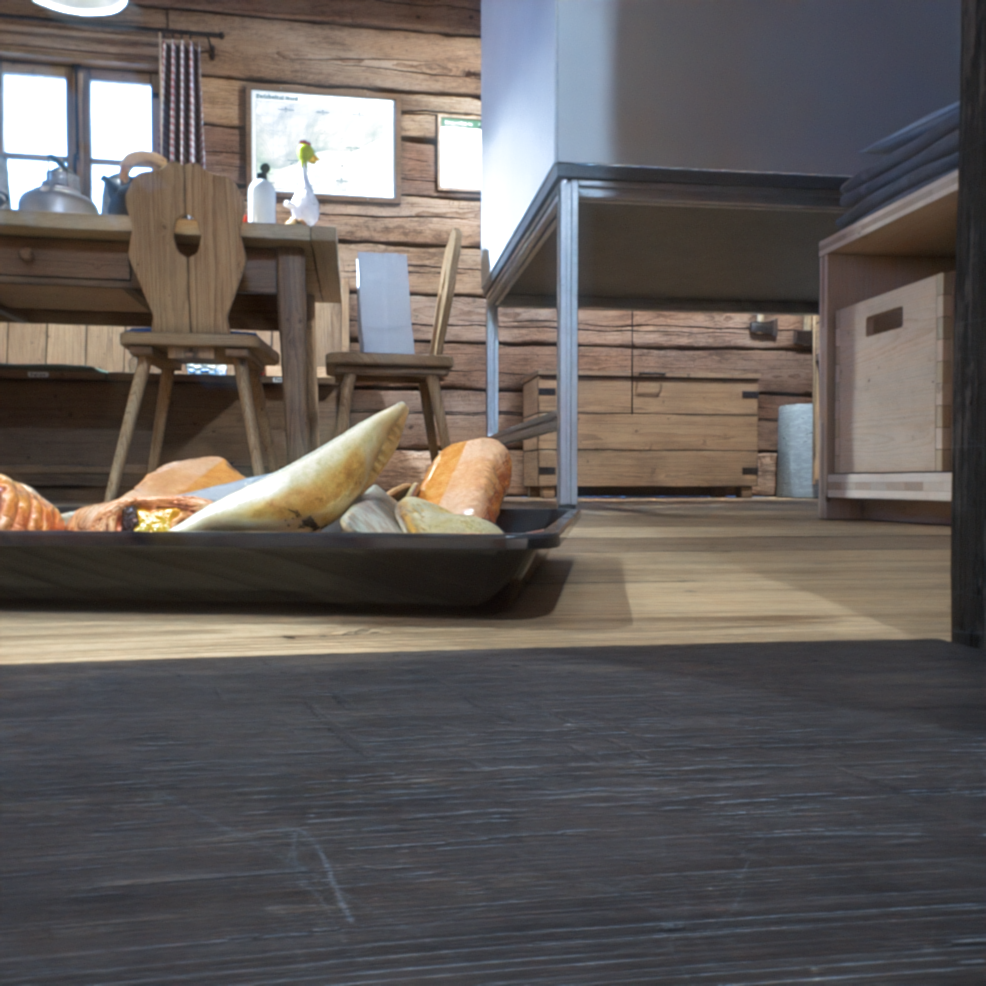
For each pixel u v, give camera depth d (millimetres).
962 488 344
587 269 2612
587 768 191
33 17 3545
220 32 3646
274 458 2706
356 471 483
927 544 963
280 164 3797
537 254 2441
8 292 2617
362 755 200
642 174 1845
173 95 3623
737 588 552
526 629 396
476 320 3938
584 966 114
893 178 1459
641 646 333
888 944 120
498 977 111
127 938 121
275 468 2711
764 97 1875
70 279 2419
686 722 228
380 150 3861
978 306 336
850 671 291
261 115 3785
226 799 173
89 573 440
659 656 314
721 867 143
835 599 502
